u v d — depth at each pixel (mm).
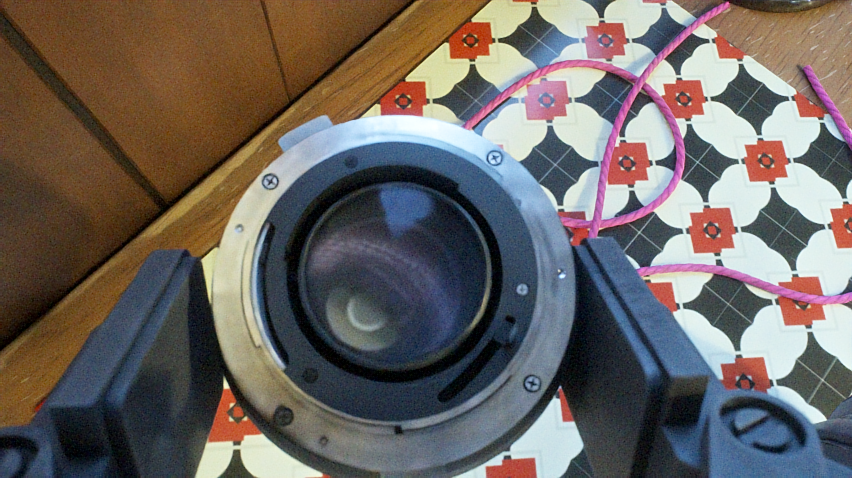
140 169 268
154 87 241
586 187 319
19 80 193
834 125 344
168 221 296
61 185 237
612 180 321
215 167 314
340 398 90
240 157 311
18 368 269
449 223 100
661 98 336
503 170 106
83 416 72
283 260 96
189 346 99
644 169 325
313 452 92
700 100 342
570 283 101
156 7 215
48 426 79
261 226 97
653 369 80
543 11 354
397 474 94
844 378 295
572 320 99
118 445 76
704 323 299
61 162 229
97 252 284
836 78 357
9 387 266
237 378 95
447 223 100
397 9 351
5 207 223
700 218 318
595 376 100
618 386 90
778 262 313
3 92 191
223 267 99
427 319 96
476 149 107
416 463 92
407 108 326
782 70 356
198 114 274
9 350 271
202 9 233
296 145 106
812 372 295
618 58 347
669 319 88
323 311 94
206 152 298
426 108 327
